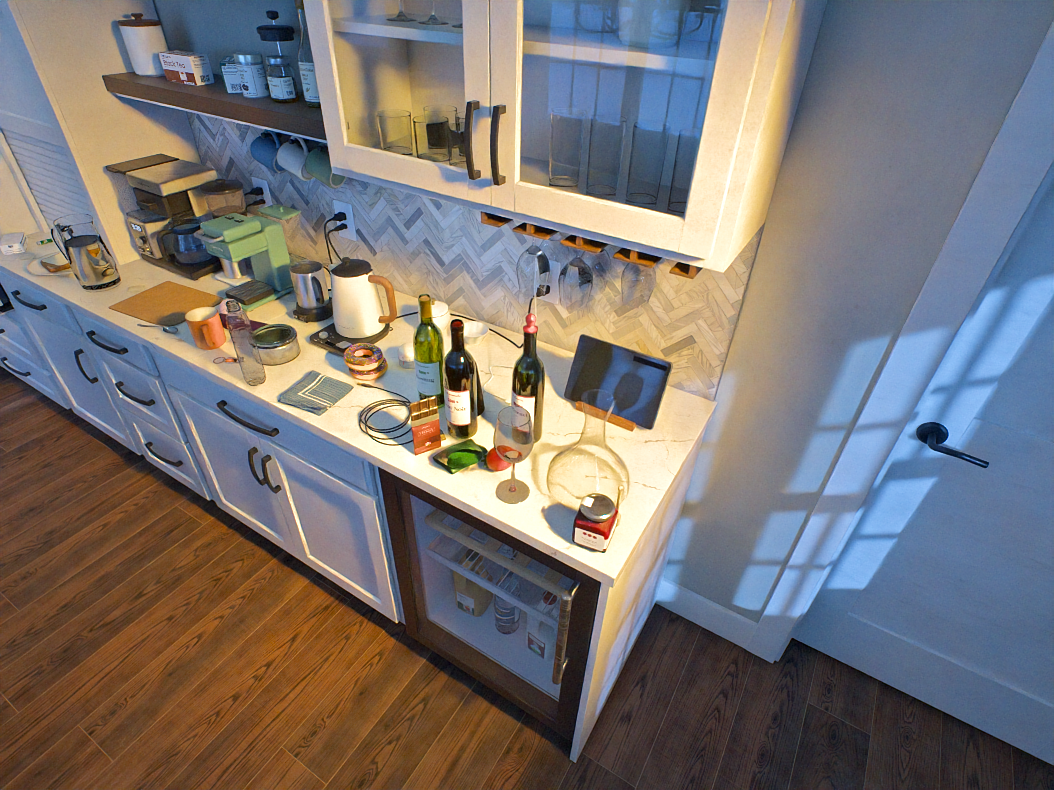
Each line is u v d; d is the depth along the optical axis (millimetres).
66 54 1745
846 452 1397
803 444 1467
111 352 1999
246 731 1706
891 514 1552
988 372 1260
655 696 1822
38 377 2667
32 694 1772
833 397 1363
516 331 1782
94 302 1859
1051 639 1505
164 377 1823
